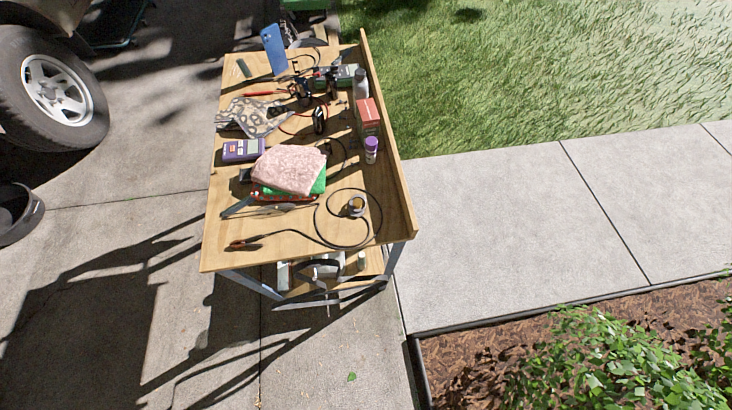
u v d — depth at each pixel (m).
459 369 1.292
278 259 0.672
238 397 1.229
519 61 2.457
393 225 0.724
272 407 1.216
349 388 1.259
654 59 2.479
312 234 0.705
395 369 1.301
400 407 1.232
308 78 0.990
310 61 1.037
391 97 2.173
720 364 1.336
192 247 1.551
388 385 1.270
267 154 0.764
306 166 0.746
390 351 1.337
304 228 0.712
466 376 1.286
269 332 1.359
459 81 2.280
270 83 0.971
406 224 0.724
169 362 1.284
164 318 1.373
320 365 1.299
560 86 2.298
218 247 0.680
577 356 0.909
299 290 1.254
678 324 1.429
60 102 1.677
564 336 1.374
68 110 1.711
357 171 0.803
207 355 1.303
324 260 0.711
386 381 1.277
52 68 1.643
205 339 1.335
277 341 1.341
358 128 0.840
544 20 2.772
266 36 0.867
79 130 1.691
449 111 2.124
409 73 2.308
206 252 0.673
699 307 1.470
